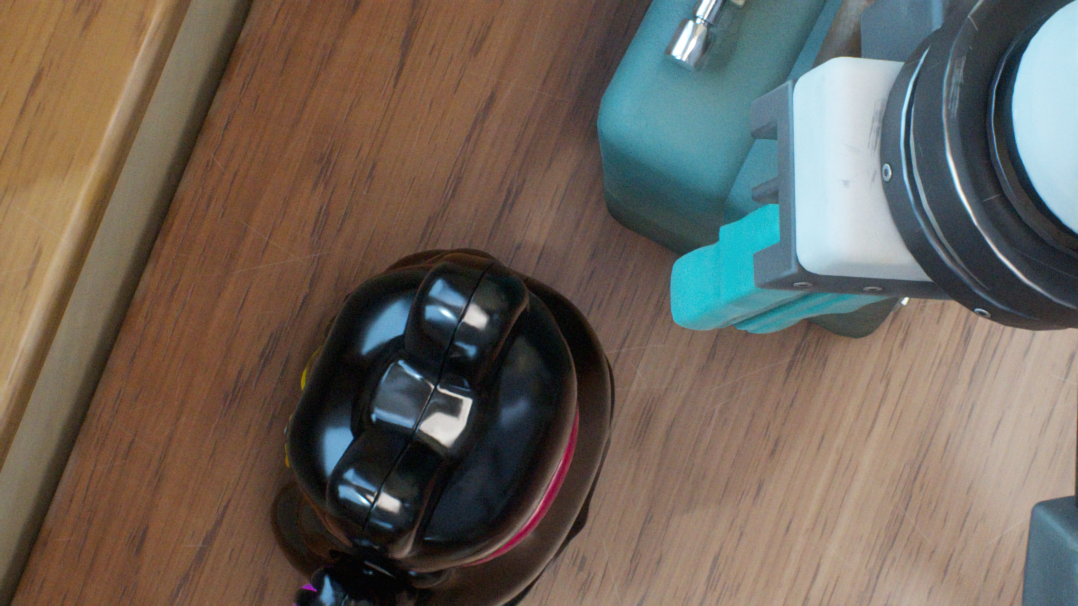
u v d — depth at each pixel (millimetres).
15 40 828
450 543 857
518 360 857
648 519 1002
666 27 843
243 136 1020
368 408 848
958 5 563
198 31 1033
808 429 1004
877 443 1002
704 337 1008
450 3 1023
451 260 841
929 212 563
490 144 1017
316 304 1013
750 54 841
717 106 839
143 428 1011
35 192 823
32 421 1009
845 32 804
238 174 1019
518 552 931
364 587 863
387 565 875
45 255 821
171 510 1007
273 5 1025
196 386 1012
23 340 819
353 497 827
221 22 1063
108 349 1083
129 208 1032
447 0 1023
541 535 936
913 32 600
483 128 1018
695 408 1006
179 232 1017
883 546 999
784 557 999
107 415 1012
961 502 1000
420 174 1017
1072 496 567
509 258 1013
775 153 837
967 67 554
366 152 1018
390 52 1022
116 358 1014
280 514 950
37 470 1044
